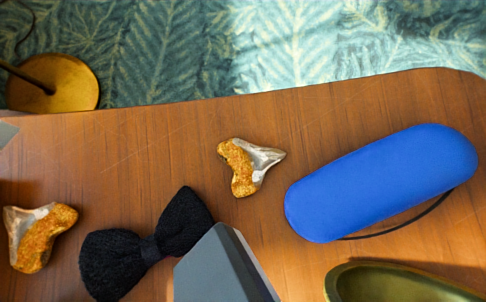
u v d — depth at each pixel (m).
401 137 0.245
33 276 0.272
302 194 0.239
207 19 1.126
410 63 1.061
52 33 1.138
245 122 0.287
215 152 0.283
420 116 0.280
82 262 0.255
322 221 0.231
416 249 0.262
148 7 1.143
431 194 0.234
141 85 1.094
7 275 0.274
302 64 1.080
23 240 0.265
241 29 1.114
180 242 0.252
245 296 0.056
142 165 0.285
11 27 1.145
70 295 0.268
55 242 0.276
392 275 0.251
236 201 0.275
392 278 0.250
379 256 0.262
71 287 0.269
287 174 0.277
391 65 1.063
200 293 0.066
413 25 1.082
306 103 0.288
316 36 1.095
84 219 0.278
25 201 0.284
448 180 0.233
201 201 0.260
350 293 0.235
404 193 0.230
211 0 1.137
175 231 0.252
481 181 0.269
